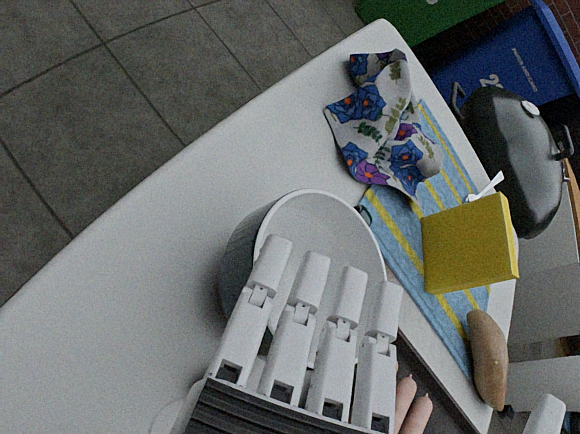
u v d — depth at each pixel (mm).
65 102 907
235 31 1430
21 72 831
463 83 2115
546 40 1650
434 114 639
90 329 206
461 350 468
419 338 418
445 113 680
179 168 282
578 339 3422
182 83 1190
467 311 506
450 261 426
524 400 1894
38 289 192
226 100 1294
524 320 1616
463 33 2483
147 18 1164
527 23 1669
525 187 819
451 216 444
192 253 269
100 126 964
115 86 1024
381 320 166
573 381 1690
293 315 155
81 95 944
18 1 858
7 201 745
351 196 408
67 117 902
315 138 397
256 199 322
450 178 588
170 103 1139
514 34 1746
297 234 300
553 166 842
